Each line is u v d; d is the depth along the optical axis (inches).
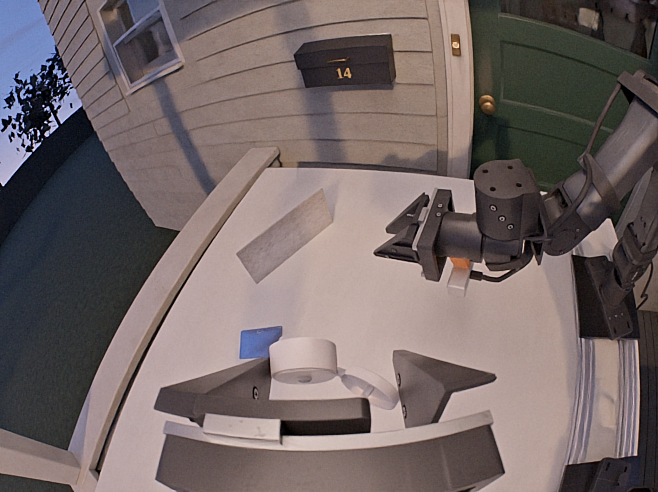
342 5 25.66
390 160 42.32
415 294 21.11
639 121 5.43
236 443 2.59
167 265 34.31
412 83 31.80
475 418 2.65
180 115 48.91
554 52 23.21
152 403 18.44
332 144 44.09
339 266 24.19
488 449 2.23
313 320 21.45
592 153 31.10
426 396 3.86
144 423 17.17
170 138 55.34
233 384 4.19
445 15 22.40
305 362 5.99
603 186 7.70
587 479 7.38
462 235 12.58
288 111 41.33
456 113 32.22
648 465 16.57
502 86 31.91
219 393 3.60
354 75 30.14
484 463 2.09
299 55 29.61
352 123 39.74
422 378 4.12
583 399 11.31
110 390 23.17
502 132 37.78
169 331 23.07
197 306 24.35
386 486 2.09
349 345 19.63
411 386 4.85
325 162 47.04
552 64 25.04
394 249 15.79
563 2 49.96
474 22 26.00
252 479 2.18
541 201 9.93
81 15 28.10
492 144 39.79
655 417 21.81
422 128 36.24
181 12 29.34
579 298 15.65
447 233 13.01
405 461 2.33
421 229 13.29
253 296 23.92
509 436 12.73
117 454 14.87
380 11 24.94
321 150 45.63
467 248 12.48
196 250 34.98
